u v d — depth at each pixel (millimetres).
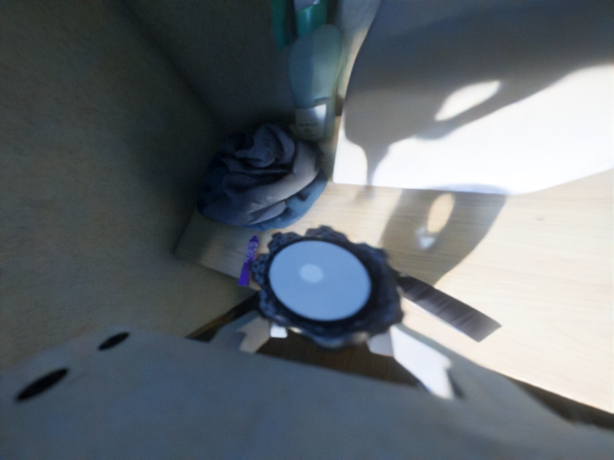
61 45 173
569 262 142
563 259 144
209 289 531
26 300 192
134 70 231
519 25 67
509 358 137
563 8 62
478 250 167
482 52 75
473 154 124
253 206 199
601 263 135
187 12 205
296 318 59
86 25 184
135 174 263
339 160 181
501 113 93
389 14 95
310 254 62
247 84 284
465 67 80
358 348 749
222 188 244
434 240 184
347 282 50
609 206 143
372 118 119
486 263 162
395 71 91
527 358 134
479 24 72
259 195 200
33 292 195
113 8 200
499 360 139
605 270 133
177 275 393
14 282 181
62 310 222
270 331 76
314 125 262
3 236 168
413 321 168
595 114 81
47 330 214
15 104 157
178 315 429
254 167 226
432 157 138
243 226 274
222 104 339
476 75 81
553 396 519
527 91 80
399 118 113
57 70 174
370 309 52
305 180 203
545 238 152
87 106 199
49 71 170
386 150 146
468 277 163
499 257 159
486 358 142
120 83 221
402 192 214
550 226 153
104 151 223
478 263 164
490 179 144
